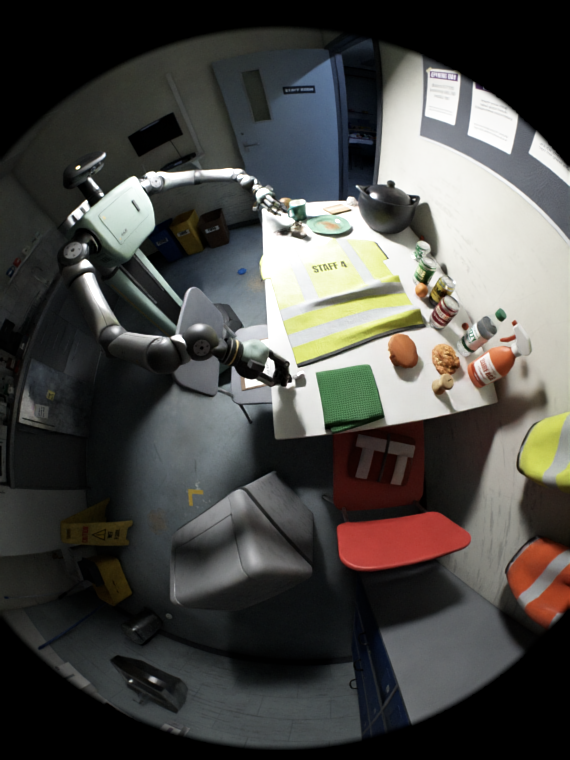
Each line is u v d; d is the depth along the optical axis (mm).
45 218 736
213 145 949
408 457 665
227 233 1861
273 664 591
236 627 826
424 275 524
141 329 1731
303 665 564
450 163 250
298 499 1057
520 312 289
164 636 717
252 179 604
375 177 759
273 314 634
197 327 364
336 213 773
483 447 509
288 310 622
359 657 392
